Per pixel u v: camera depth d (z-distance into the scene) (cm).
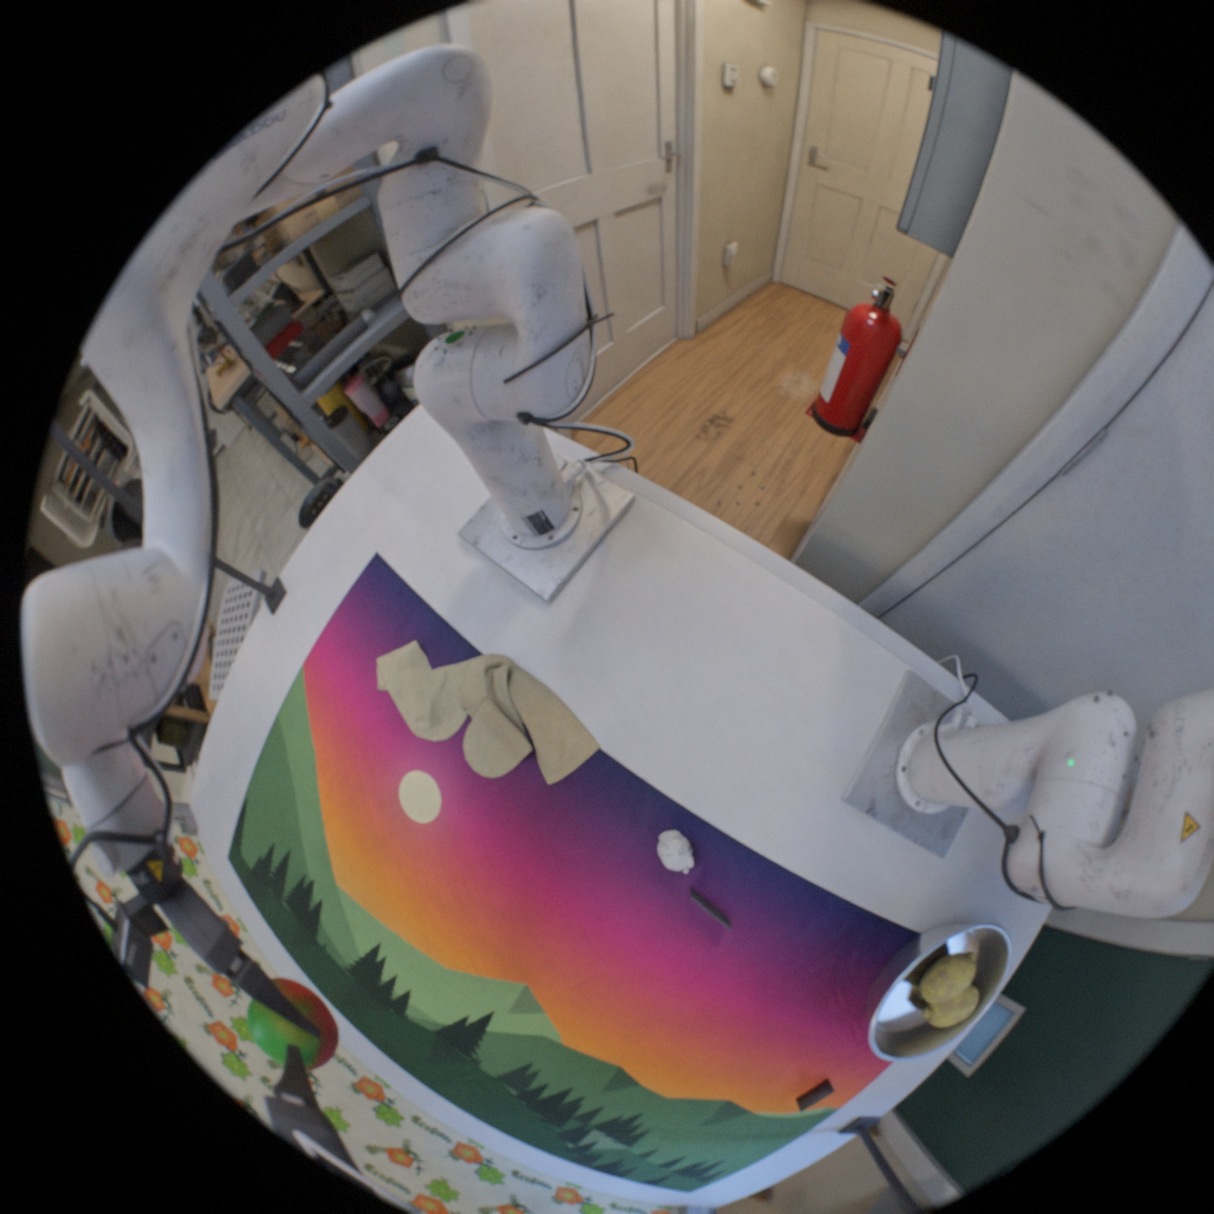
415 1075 26.9
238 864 37.6
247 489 162.4
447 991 35.8
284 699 49.3
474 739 48.1
